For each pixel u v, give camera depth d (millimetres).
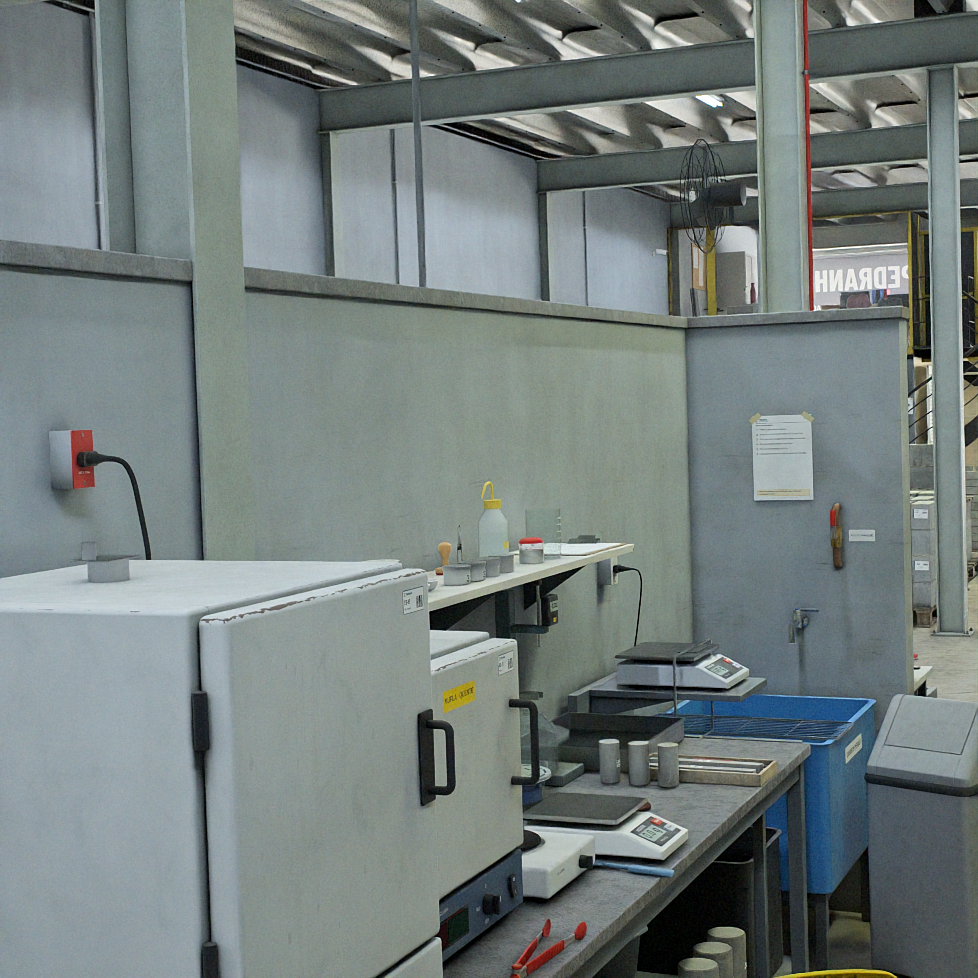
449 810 2797
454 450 4208
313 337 3558
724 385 5999
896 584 5800
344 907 2313
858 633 5861
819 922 5156
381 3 12049
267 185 13514
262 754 2120
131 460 2958
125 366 2945
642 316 5558
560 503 4880
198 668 2080
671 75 13098
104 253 2874
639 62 13194
